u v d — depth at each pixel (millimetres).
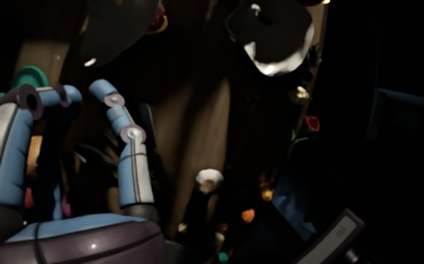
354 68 1442
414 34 1004
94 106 196
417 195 902
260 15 214
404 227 929
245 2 184
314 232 2658
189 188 283
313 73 276
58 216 59
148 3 123
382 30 1444
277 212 801
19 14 101
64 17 137
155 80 210
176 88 222
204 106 242
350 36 1280
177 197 283
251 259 2200
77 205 221
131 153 84
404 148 2588
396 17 1001
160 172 248
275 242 2181
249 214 310
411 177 1048
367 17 1272
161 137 239
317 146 1287
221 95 243
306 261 304
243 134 275
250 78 246
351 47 1332
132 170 78
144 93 212
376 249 1175
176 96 226
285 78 247
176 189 277
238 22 202
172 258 254
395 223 1073
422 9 609
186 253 256
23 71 131
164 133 239
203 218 320
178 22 191
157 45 195
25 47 126
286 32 209
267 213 788
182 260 264
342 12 1152
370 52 1470
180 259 261
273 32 214
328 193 577
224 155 279
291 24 202
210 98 240
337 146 1119
